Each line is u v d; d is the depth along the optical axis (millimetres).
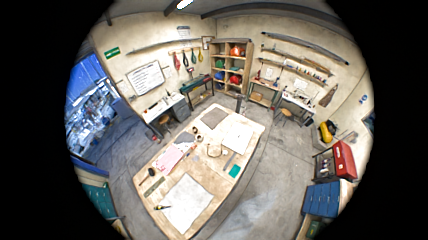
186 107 2208
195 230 310
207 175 708
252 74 2630
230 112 1333
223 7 1053
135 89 1252
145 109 1553
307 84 1600
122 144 1647
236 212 861
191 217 401
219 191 596
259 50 1944
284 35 1132
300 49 1210
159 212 376
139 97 1414
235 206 943
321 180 754
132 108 1343
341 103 976
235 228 641
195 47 1979
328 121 1256
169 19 992
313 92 1572
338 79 827
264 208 841
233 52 2020
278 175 1241
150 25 807
